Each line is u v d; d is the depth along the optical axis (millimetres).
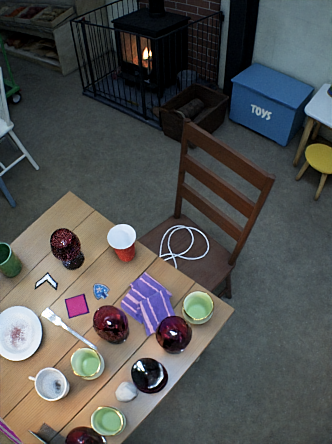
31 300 912
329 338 1522
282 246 1851
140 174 2180
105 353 827
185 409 1361
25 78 3044
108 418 718
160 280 950
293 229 1914
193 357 820
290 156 2266
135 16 2255
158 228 1396
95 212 1092
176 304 909
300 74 2138
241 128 2437
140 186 2121
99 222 1069
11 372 782
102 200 2064
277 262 1793
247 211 1068
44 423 704
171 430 1301
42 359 810
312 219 1953
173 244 1351
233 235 1188
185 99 2385
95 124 2500
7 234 1930
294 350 1502
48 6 2685
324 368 1431
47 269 972
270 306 1648
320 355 1474
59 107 2668
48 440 676
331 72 1947
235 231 1168
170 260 1310
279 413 1321
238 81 2131
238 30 1990
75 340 846
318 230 1906
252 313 1631
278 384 1408
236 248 1204
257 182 969
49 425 702
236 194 1067
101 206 2037
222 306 900
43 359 811
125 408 740
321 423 1263
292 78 2184
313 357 1472
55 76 3004
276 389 1394
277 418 1307
